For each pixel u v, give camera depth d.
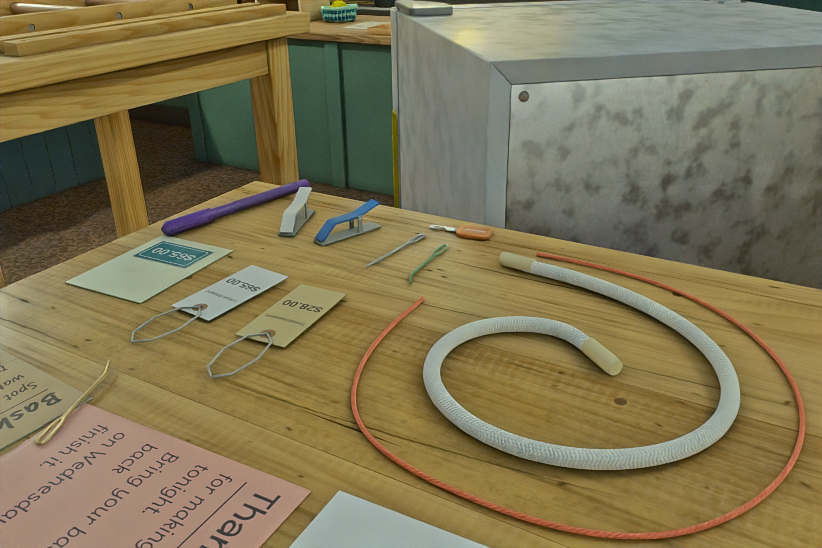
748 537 0.285
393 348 0.415
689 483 0.312
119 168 1.805
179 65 1.251
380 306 0.461
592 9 0.930
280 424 0.353
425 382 0.373
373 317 0.448
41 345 0.424
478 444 0.338
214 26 1.275
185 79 1.269
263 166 1.555
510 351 0.410
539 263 0.494
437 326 0.437
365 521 0.290
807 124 0.683
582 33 0.733
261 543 0.284
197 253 0.535
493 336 0.426
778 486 0.310
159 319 0.450
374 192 2.874
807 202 0.721
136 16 1.306
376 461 0.328
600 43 0.671
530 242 0.549
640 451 0.317
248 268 0.507
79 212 2.723
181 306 0.457
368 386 0.381
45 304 0.470
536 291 0.476
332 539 0.281
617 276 0.495
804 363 0.395
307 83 2.833
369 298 0.471
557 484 0.313
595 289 0.469
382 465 0.326
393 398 0.371
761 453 0.329
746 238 0.724
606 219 0.682
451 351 0.411
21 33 1.132
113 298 0.476
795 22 0.785
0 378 0.391
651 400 0.367
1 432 0.349
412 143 0.938
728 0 1.008
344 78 2.738
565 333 0.414
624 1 1.016
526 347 0.414
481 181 0.651
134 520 0.296
